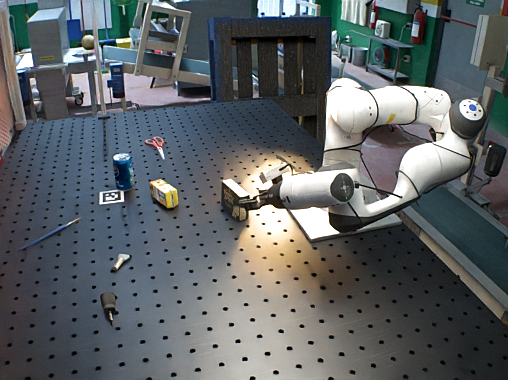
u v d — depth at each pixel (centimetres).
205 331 92.9
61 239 119.0
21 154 166.0
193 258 114.6
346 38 686.3
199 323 94.8
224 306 99.8
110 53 389.0
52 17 324.1
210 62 270.0
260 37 273.0
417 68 545.6
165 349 87.9
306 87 296.7
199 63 444.6
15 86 181.2
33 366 81.0
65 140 178.4
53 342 87.1
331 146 124.9
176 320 95.3
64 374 80.2
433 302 101.6
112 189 144.1
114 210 133.1
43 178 149.3
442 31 501.9
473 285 189.8
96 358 84.5
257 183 150.5
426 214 229.5
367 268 112.8
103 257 113.2
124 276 107.1
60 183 146.5
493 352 87.1
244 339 91.3
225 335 92.1
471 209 235.1
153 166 159.3
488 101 271.8
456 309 99.3
